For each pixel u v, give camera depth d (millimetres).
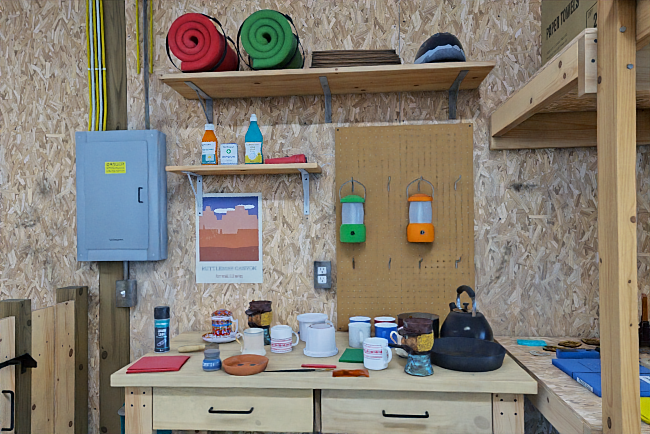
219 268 2099
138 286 2133
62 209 2164
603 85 1090
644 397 1267
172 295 2120
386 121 2037
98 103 2134
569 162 1972
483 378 1416
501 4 1996
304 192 2006
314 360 1616
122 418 1647
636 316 1029
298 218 2070
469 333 1734
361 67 1747
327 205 2059
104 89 2130
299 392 1477
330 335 1673
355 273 2025
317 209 2063
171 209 2120
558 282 1976
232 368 1457
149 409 1517
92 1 2151
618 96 1032
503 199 1995
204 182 2107
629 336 1030
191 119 2112
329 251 2058
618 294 1035
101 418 2148
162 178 2075
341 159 2030
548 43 1662
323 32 2060
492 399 1430
